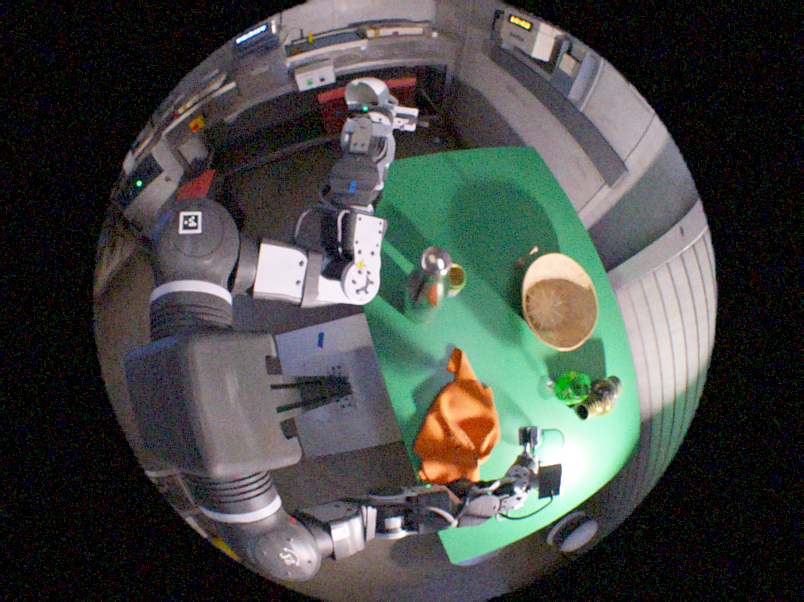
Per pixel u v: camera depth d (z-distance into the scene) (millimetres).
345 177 321
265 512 142
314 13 718
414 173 777
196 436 110
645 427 576
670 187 376
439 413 571
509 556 968
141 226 1137
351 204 329
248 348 215
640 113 326
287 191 1608
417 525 291
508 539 481
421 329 650
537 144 963
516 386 615
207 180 1058
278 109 1551
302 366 854
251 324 1364
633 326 672
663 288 502
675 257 422
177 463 101
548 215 755
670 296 473
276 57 709
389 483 1160
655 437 493
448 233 721
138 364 117
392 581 909
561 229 743
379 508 266
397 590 864
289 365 862
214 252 196
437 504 304
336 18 860
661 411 495
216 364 156
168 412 111
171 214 166
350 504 272
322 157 1693
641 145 424
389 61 1019
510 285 686
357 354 871
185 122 797
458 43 1037
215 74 859
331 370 845
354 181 322
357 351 874
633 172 526
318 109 1589
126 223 1292
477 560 693
